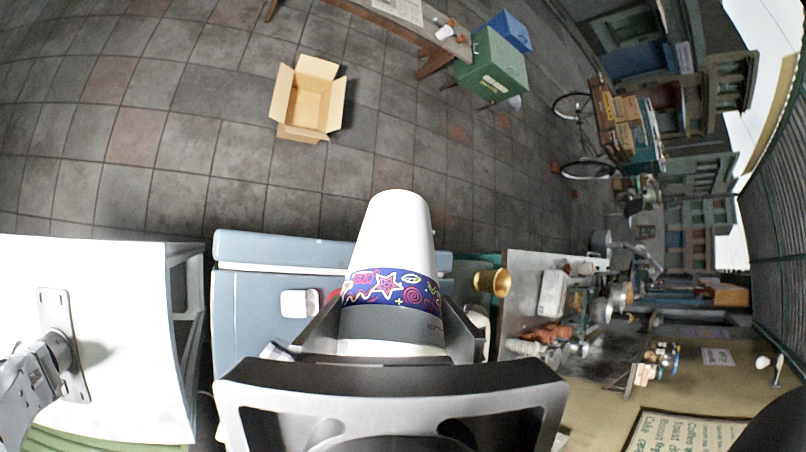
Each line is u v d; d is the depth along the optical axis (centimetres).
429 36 142.3
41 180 58.1
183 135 107.3
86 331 22.4
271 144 133.9
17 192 46.2
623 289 151.1
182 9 96.6
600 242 359.5
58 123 61.7
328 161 151.8
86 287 23.3
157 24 89.5
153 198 99.6
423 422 6.2
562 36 426.7
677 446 37.2
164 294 31.1
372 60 169.6
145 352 28.2
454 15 224.0
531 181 274.6
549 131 314.2
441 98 204.0
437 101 201.3
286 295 41.3
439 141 200.0
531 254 116.4
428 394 6.3
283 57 135.6
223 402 6.1
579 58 477.3
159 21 89.9
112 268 26.4
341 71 156.8
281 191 137.0
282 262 43.6
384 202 21.2
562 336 110.9
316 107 147.1
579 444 58.7
